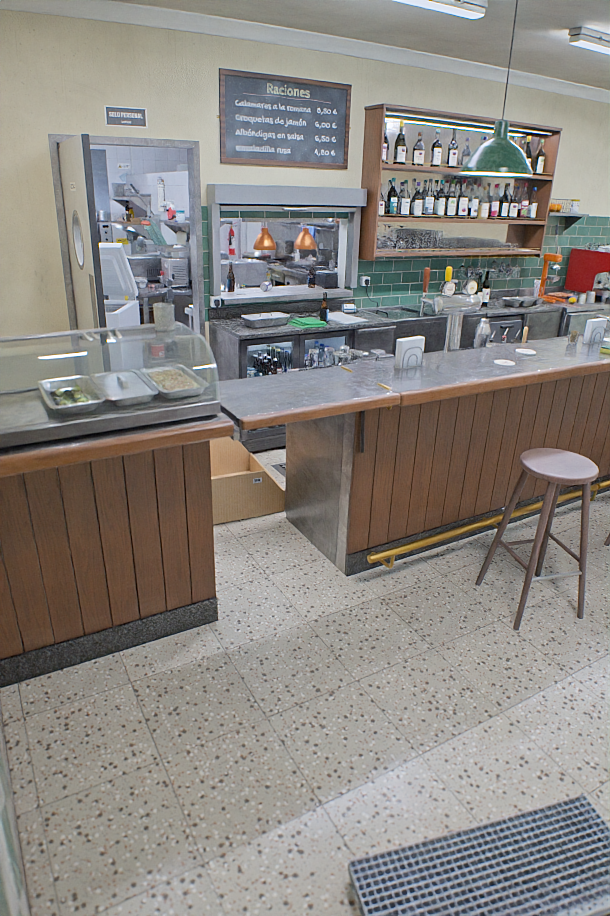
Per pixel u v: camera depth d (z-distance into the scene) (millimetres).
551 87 5040
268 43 3819
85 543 2214
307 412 2146
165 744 2053
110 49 3404
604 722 2178
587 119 5404
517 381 2644
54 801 1836
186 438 1947
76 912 1537
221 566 3054
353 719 2179
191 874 1647
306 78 4027
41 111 3357
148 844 1723
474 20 3445
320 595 2856
